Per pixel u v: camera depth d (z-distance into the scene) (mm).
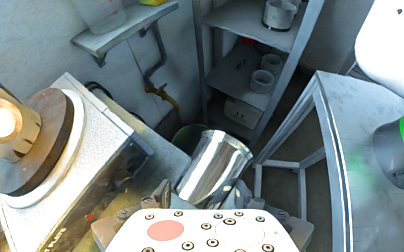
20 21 209
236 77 898
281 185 1012
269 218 86
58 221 145
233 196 245
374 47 133
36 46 266
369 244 158
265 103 791
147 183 264
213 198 144
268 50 1032
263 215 90
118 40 306
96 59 423
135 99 665
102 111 229
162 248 60
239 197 145
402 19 92
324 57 1382
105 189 202
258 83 774
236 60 981
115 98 569
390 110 284
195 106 1220
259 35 506
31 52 262
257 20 572
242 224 80
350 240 170
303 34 388
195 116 1309
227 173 155
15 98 146
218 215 90
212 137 173
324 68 1466
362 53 155
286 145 1162
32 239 128
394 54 113
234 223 81
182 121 1159
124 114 345
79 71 399
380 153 221
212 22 570
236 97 821
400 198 182
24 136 152
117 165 204
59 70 345
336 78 345
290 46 468
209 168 154
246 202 129
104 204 214
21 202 145
